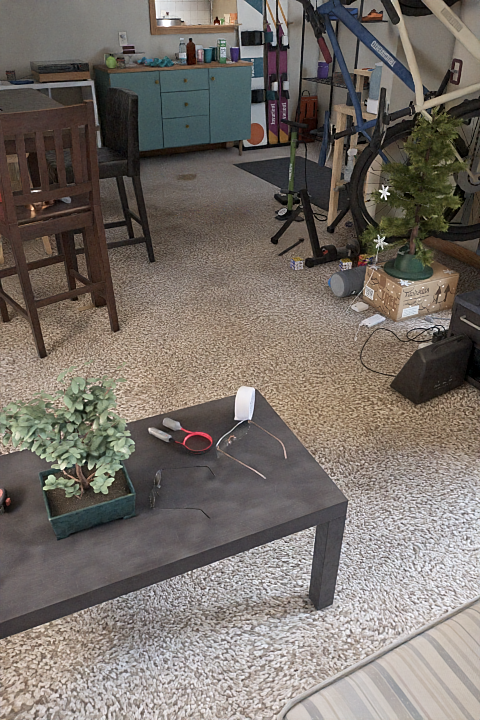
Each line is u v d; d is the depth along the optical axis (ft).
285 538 5.878
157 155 19.414
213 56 18.057
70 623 5.079
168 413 5.454
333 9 9.112
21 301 10.314
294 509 4.452
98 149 11.199
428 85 10.971
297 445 5.077
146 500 4.525
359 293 9.698
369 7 17.676
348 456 6.915
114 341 9.153
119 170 10.572
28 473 4.772
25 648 4.884
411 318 9.822
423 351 7.440
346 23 9.235
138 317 9.824
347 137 17.932
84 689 4.599
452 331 8.134
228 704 4.507
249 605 5.236
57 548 4.132
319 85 20.744
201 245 12.594
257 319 9.778
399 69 9.665
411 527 6.003
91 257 9.596
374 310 10.067
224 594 5.331
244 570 5.552
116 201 15.189
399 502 6.296
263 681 4.658
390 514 6.151
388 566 5.595
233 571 5.542
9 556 4.072
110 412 4.075
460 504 6.273
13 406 3.966
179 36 17.943
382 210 11.941
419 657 3.341
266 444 5.087
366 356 8.803
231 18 22.707
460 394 7.983
